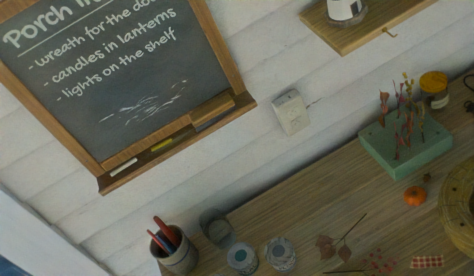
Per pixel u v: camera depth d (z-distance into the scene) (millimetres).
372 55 1247
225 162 1294
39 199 1133
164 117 1090
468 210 1078
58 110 978
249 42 1079
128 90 1010
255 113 1223
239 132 1238
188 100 1085
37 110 951
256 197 1372
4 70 876
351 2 945
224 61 1047
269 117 1244
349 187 1281
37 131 1011
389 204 1207
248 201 1439
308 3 1076
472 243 1021
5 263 1395
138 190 1231
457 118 1297
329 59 1190
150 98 1043
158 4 918
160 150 1096
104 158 1098
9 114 972
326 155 1444
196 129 1080
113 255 1356
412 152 1216
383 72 1308
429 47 1315
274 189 1367
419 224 1145
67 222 1212
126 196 1229
